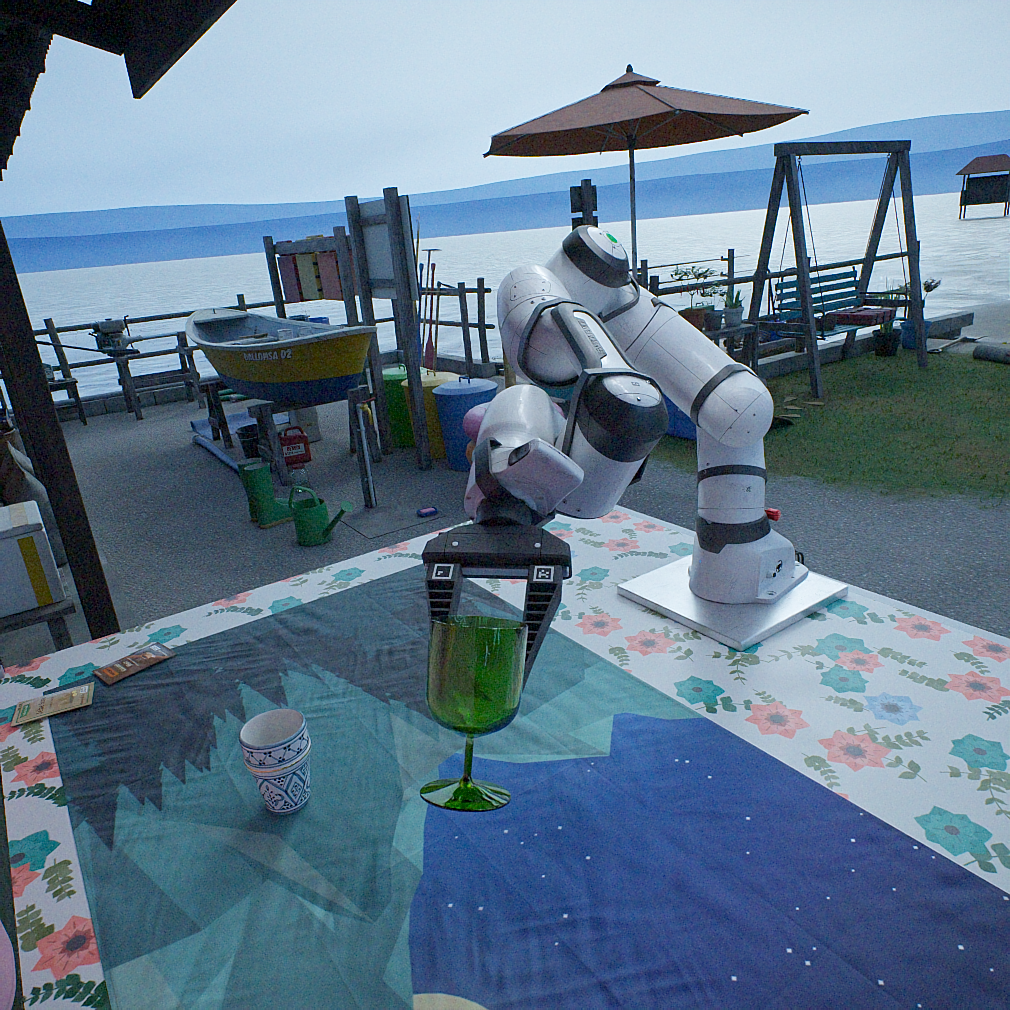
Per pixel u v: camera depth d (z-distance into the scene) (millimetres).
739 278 6800
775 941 716
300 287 6995
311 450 5992
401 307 4854
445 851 853
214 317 6756
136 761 1053
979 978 666
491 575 747
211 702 1177
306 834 896
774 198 6106
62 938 786
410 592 1487
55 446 2408
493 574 736
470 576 751
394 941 749
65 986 733
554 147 6066
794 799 885
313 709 1137
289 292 7200
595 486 826
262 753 882
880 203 6997
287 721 954
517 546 729
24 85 3504
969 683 1067
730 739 995
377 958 733
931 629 1208
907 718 1007
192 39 1659
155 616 3418
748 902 758
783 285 6617
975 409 5542
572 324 884
